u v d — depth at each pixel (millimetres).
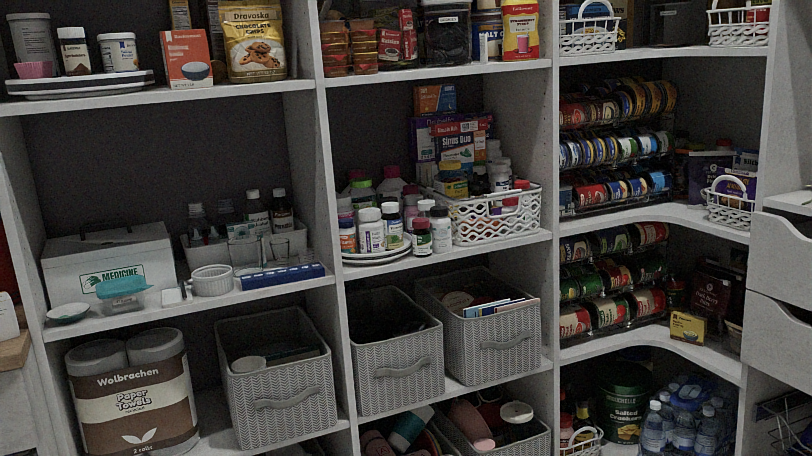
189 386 1547
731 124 1997
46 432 1295
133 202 1655
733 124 1990
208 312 1795
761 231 1541
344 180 1862
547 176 1732
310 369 1550
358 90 1818
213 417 1694
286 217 1728
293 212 1824
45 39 1359
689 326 1902
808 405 1807
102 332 1698
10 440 1233
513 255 1964
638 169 1989
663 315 2067
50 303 1421
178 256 1729
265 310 1858
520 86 1779
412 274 2018
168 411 1504
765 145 1518
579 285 1906
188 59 1347
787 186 1573
